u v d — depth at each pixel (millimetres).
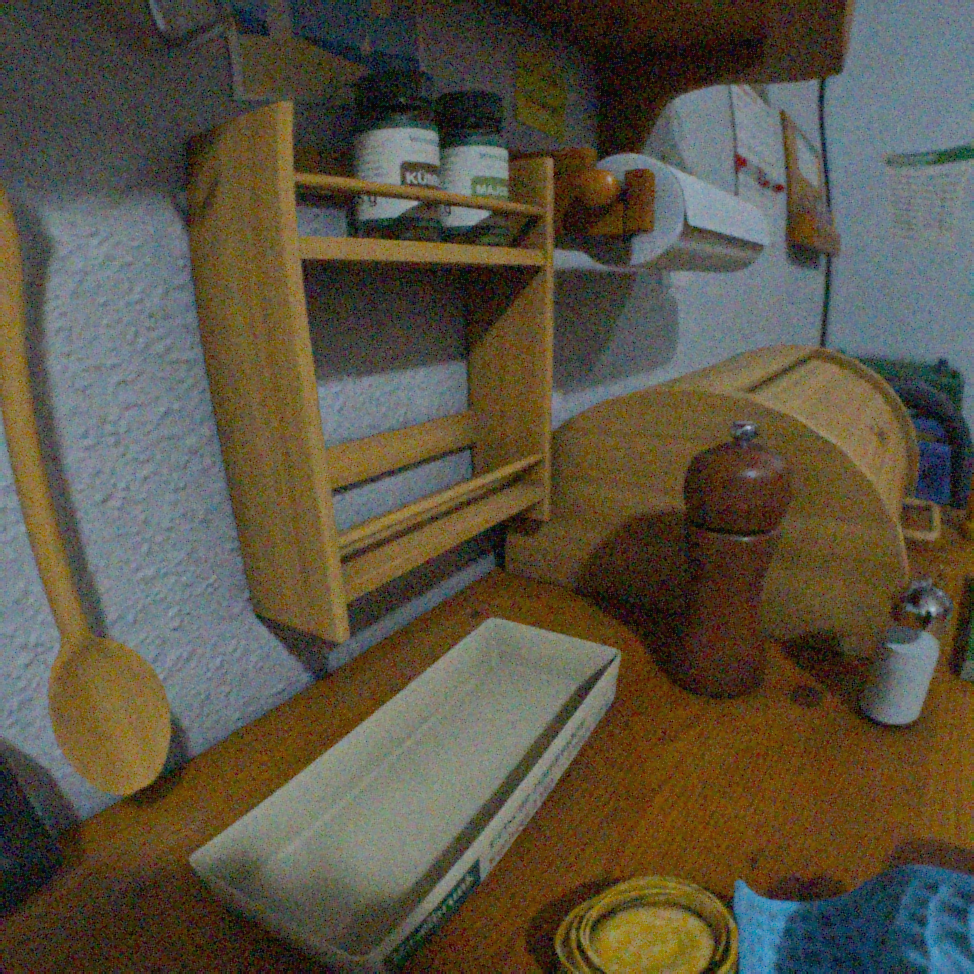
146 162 243
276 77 279
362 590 319
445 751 325
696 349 901
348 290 359
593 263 596
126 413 270
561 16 419
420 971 203
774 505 319
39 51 207
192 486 303
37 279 219
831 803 278
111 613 280
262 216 243
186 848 259
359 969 183
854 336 1833
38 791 251
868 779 289
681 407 404
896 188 1587
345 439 379
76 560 262
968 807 256
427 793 298
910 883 179
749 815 277
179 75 241
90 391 254
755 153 995
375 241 282
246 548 326
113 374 261
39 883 206
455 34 375
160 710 235
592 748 326
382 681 387
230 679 343
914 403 783
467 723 346
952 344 1674
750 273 1075
